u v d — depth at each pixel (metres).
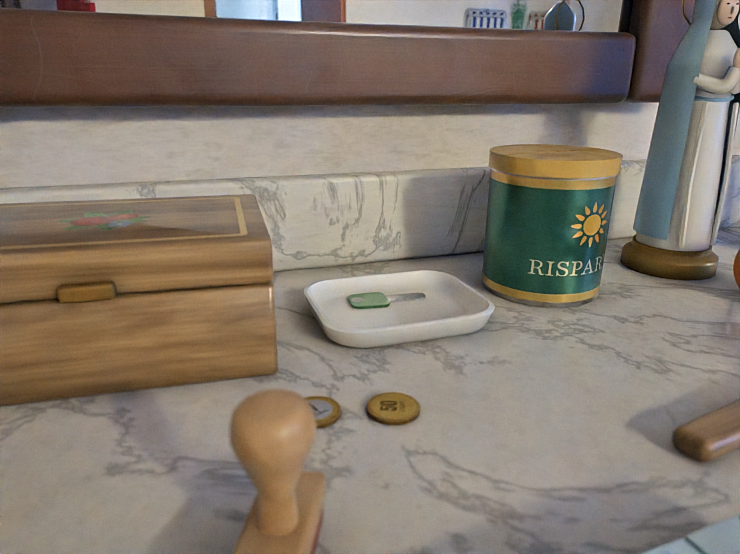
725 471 0.223
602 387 0.281
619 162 0.359
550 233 0.359
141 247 0.253
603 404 0.266
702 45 0.392
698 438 0.225
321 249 0.439
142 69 0.360
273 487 0.156
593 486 0.214
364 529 0.192
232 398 0.268
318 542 0.187
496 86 0.440
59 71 0.347
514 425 0.250
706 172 0.413
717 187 0.421
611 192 0.364
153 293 0.261
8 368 0.254
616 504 0.205
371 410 0.255
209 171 0.426
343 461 0.225
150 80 0.363
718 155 0.412
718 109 0.402
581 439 0.241
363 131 0.453
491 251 0.391
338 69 0.398
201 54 0.368
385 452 0.231
